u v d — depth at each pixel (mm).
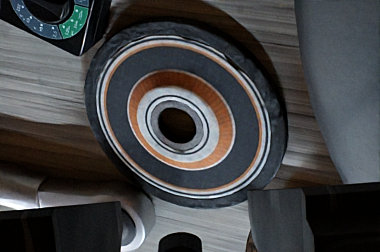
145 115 384
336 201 176
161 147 391
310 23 251
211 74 361
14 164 458
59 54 399
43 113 426
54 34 363
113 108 396
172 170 402
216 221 417
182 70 366
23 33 402
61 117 422
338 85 251
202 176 396
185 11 356
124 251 460
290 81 353
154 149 394
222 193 397
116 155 412
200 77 364
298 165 376
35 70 412
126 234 419
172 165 400
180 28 354
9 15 368
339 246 164
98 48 387
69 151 434
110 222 233
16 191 437
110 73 384
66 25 357
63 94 413
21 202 440
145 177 412
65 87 410
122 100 391
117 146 409
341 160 274
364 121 251
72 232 194
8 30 405
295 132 367
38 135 437
